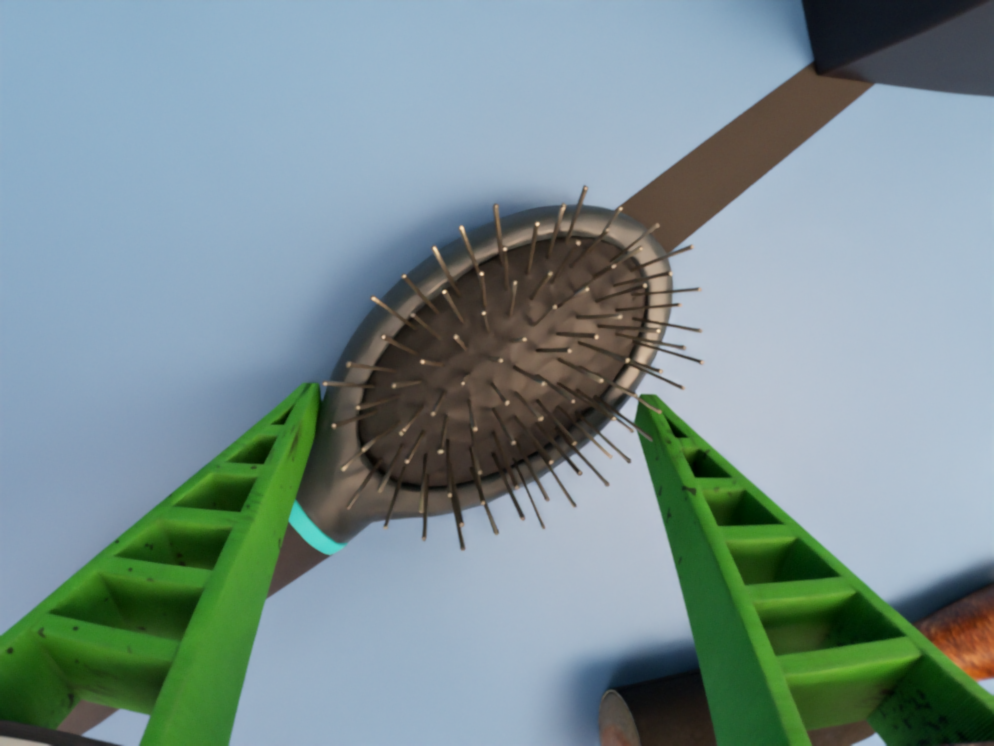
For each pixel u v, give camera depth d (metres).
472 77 0.153
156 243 0.147
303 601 0.166
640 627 0.184
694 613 0.096
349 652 0.170
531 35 0.153
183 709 0.063
